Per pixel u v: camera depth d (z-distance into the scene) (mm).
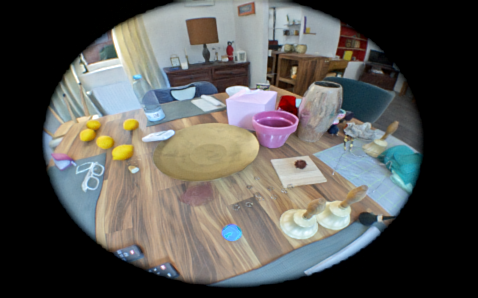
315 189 409
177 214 369
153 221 353
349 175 438
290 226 313
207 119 771
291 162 492
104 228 331
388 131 439
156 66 1664
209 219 356
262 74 1764
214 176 428
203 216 363
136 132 703
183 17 1510
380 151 483
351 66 3026
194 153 554
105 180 466
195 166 494
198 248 300
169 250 296
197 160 524
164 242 311
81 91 1229
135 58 1486
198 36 1457
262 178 452
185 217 362
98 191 425
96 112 1787
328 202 365
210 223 348
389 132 438
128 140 652
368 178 422
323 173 453
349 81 1332
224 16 1649
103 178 473
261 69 1720
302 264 257
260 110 576
